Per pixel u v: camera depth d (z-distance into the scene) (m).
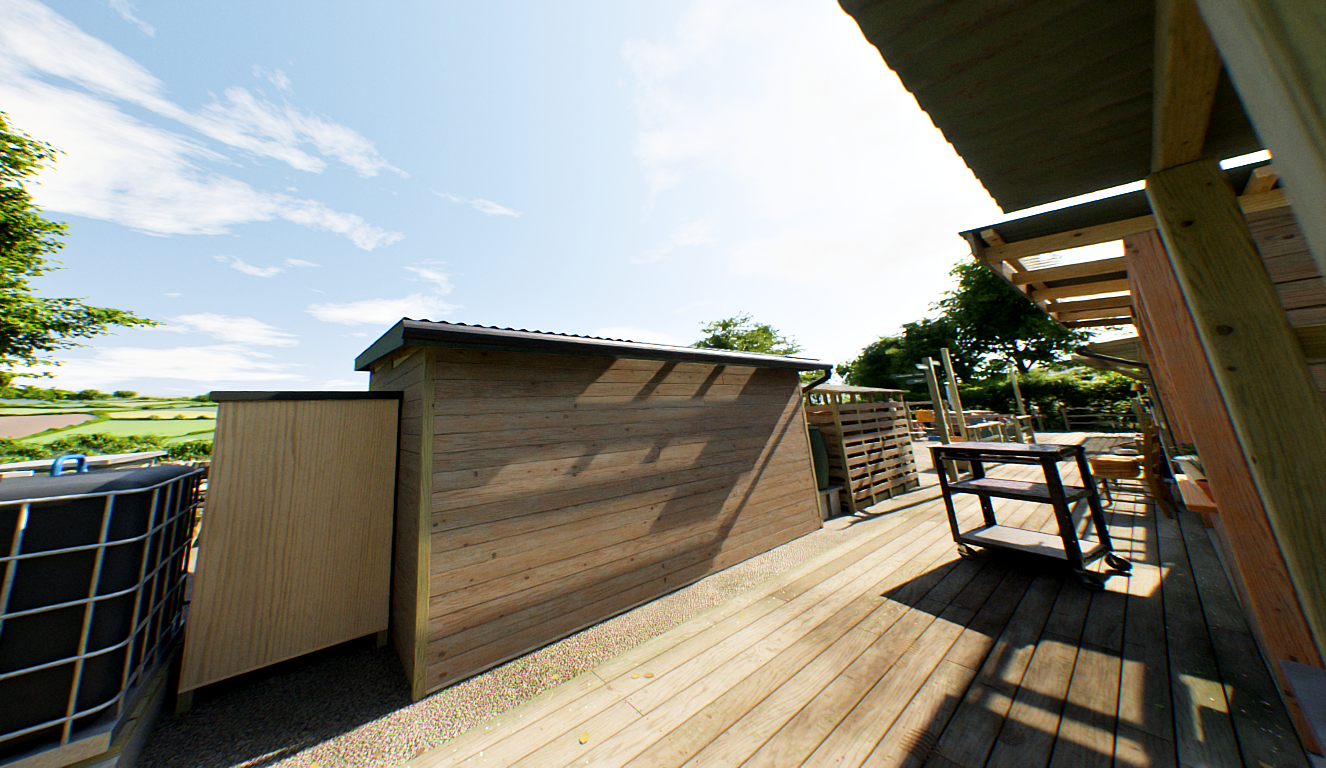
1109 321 3.841
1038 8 0.543
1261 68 0.271
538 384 2.299
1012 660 1.756
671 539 2.652
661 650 1.943
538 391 2.290
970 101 0.719
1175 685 1.564
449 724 1.527
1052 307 3.203
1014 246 1.899
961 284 21.775
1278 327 0.713
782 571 2.820
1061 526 2.457
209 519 1.814
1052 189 1.020
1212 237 0.773
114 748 1.252
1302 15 0.249
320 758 1.396
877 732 1.403
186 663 1.690
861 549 3.179
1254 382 0.728
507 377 2.194
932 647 1.874
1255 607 1.346
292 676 1.867
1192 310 0.812
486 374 2.127
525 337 1.997
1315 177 0.252
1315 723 0.553
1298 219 0.290
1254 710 1.426
